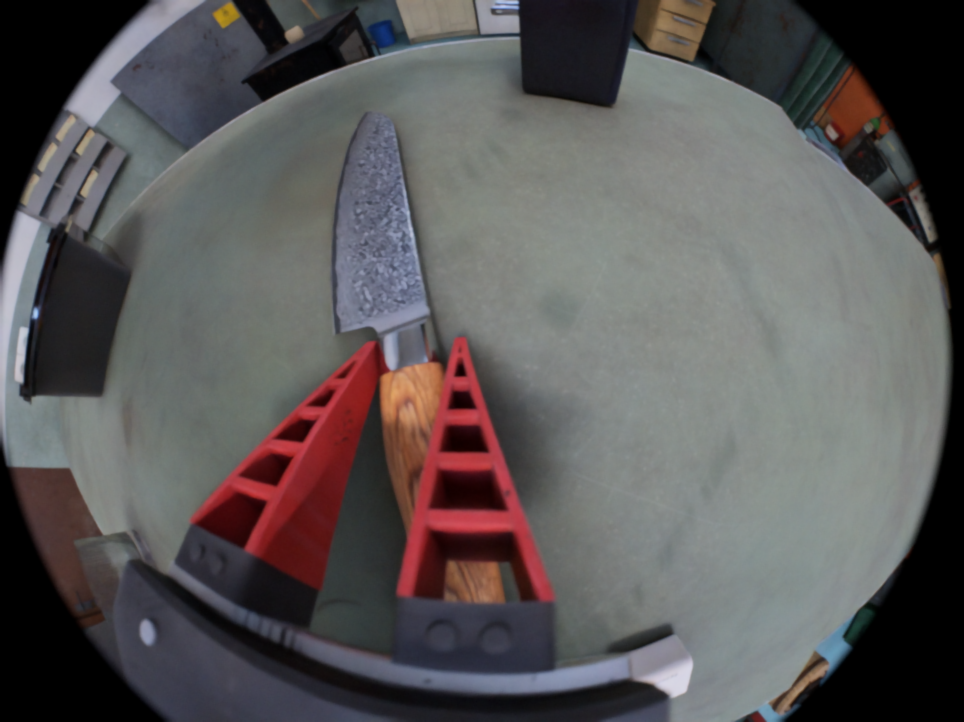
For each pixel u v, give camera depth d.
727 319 0.107
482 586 0.085
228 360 0.139
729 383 0.103
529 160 0.133
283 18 0.805
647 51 1.295
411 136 0.146
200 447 0.134
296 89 0.189
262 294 0.142
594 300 0.117
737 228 0.112
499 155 0.135
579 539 0.102
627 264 0.118
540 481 0.109
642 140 0.128
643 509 0.101
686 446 0.102
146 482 0.141
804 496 0.082
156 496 0.136
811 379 0.093
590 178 0.127
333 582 0.111
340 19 0.622
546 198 0.128
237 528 0.053
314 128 0.165
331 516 0.070
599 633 0.091
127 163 0.430
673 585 0.090
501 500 0.056
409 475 0.095
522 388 0.116
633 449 0.106
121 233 0.240
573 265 0.121
